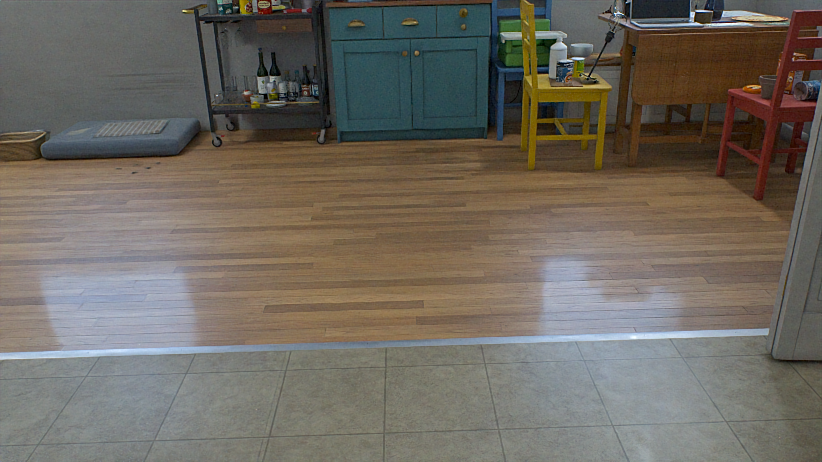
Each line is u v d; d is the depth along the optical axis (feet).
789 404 6.228
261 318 7.857
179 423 6.178
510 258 9.156
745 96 11.020
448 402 6.367
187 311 8.044
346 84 13.937
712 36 11.406
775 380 6.562
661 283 8.414
